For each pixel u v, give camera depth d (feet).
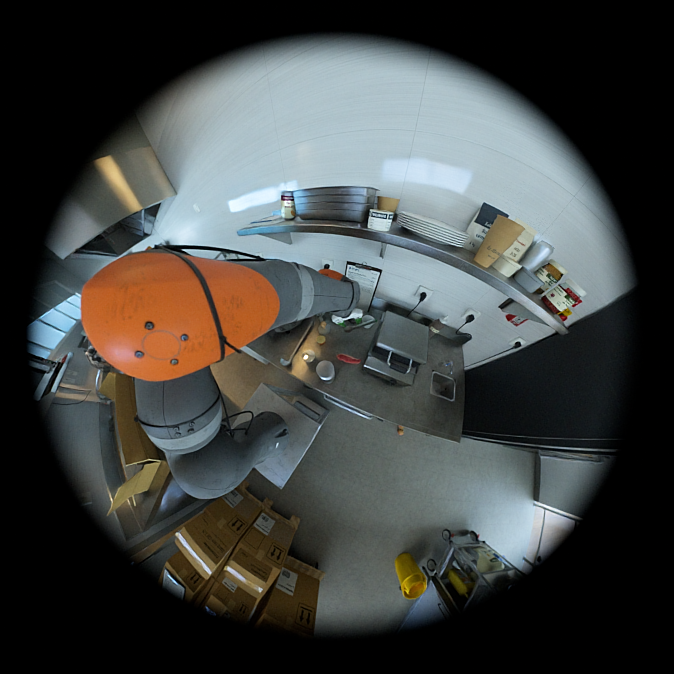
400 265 1.846
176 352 0.178
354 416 4.080
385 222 0.864
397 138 0.509
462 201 0.735
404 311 2.513
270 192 1.455
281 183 1.291
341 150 0.768
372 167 0.858
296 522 1.882
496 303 1.322
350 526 1.933
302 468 3.087
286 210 1.208
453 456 2.881
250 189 1.437
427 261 1.559
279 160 0.969
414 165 0.681
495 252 0.572
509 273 0.661
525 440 0.746
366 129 0.511
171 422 0.266
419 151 0.543
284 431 1.614
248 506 1.787
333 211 1.077
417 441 3.422
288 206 1.165
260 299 0.394
